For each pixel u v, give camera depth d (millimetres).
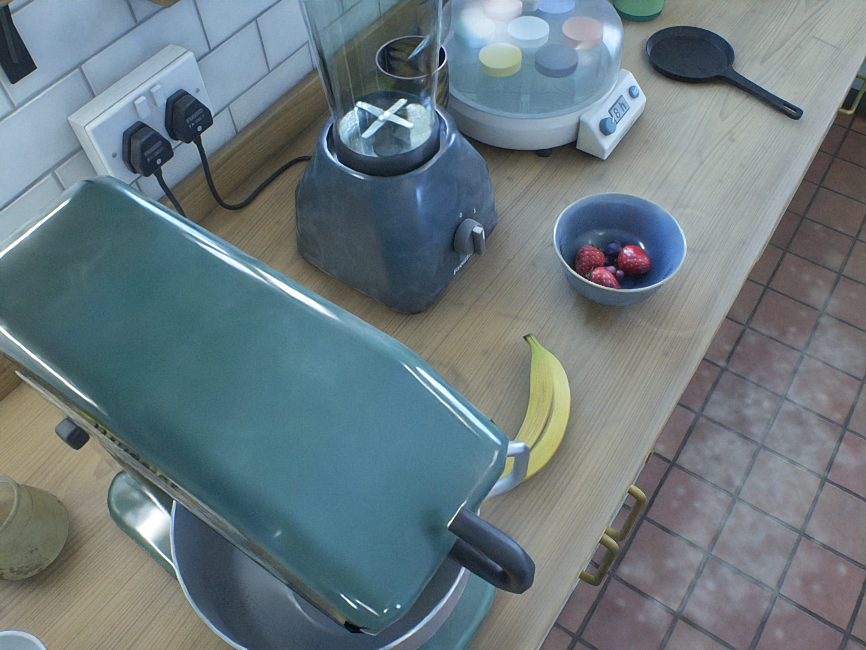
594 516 682
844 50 1066
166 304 397
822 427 1694
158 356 378
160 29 759
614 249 824
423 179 721
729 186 915
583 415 742
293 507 334
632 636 1455
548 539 671
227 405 361
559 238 795
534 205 911
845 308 1883
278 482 338
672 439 1696
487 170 806
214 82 857
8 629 644
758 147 953
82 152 748
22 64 643
